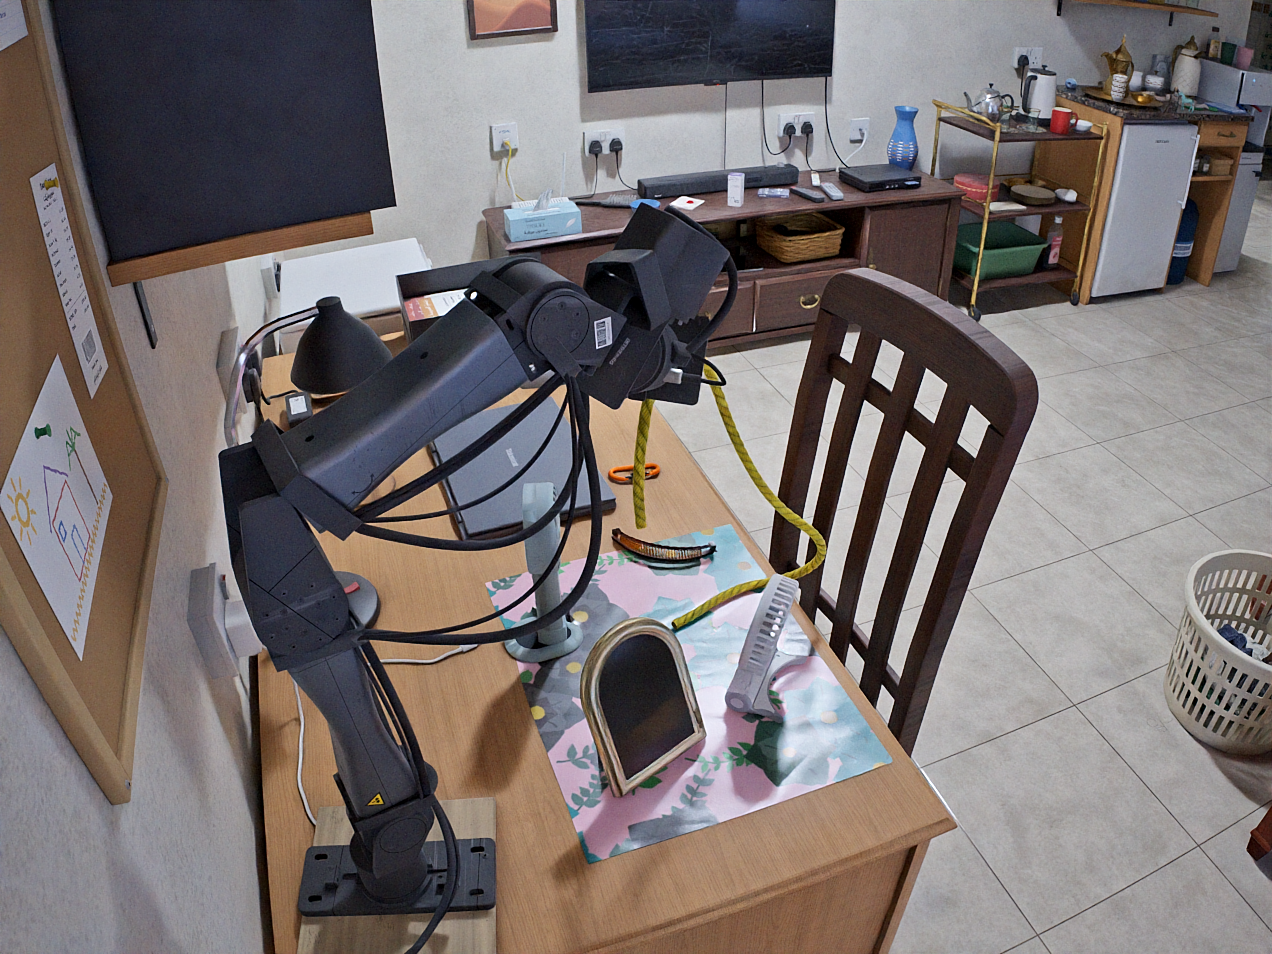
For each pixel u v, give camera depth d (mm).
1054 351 3362
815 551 1436
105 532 619
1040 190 3547
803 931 925
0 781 381
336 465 536
